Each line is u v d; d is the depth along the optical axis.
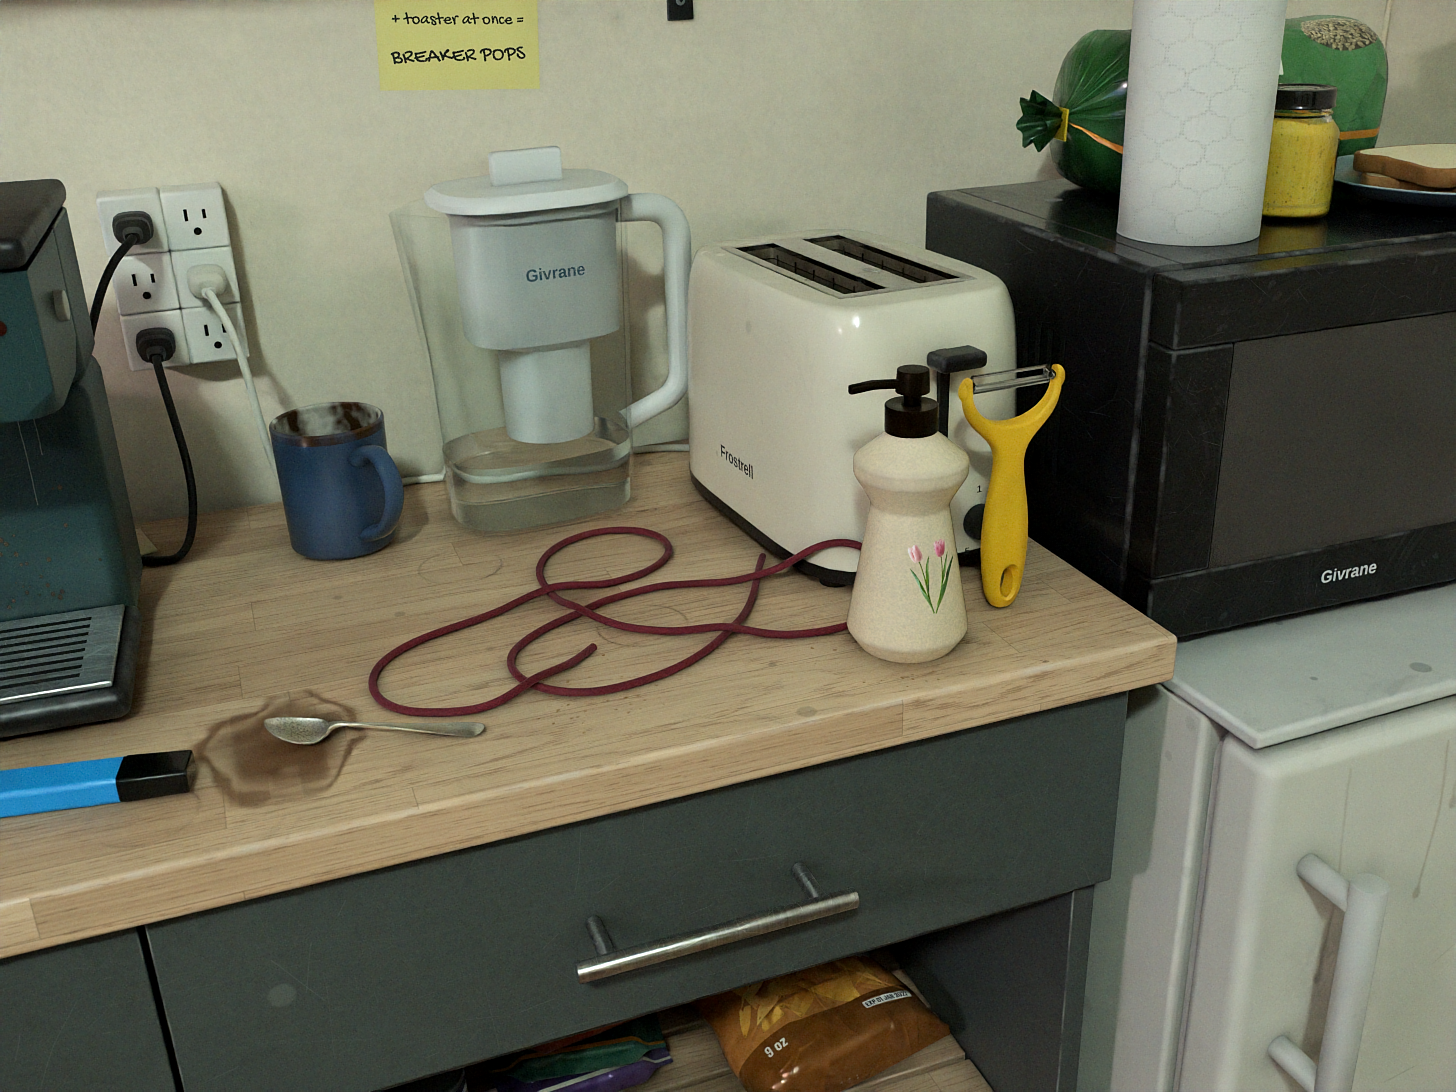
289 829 0.713
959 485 0.816
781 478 0.956
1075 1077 1.048
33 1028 0.711
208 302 1.062
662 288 1.228
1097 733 0.901
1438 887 0.977
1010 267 1.037
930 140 1.268
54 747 0.792
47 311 0.750
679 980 0.851
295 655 0.885
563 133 1.150
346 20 1.062
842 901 0.818
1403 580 1.008
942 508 0.824
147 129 1.041
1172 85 0.899
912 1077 1.161
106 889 0.681
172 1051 0.766
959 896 0.910
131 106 1.031
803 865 0.849
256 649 0.894
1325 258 0.897
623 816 0.793
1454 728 0.921
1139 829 1.008
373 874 0.749
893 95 1.240
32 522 0.863
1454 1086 1.079
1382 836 0.933
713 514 1.075
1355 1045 0.900
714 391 1.032
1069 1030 1.026
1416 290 0.914
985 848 0.903
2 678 0.809
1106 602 0.919
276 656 0.884
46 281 0.762
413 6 1.074
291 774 0.758
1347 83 1.105
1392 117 1.410
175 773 0.738
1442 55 1.343
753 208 1.232
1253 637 0.986
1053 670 0.847
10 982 0.698
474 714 0.812
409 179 1.120
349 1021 0.777
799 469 0.934
